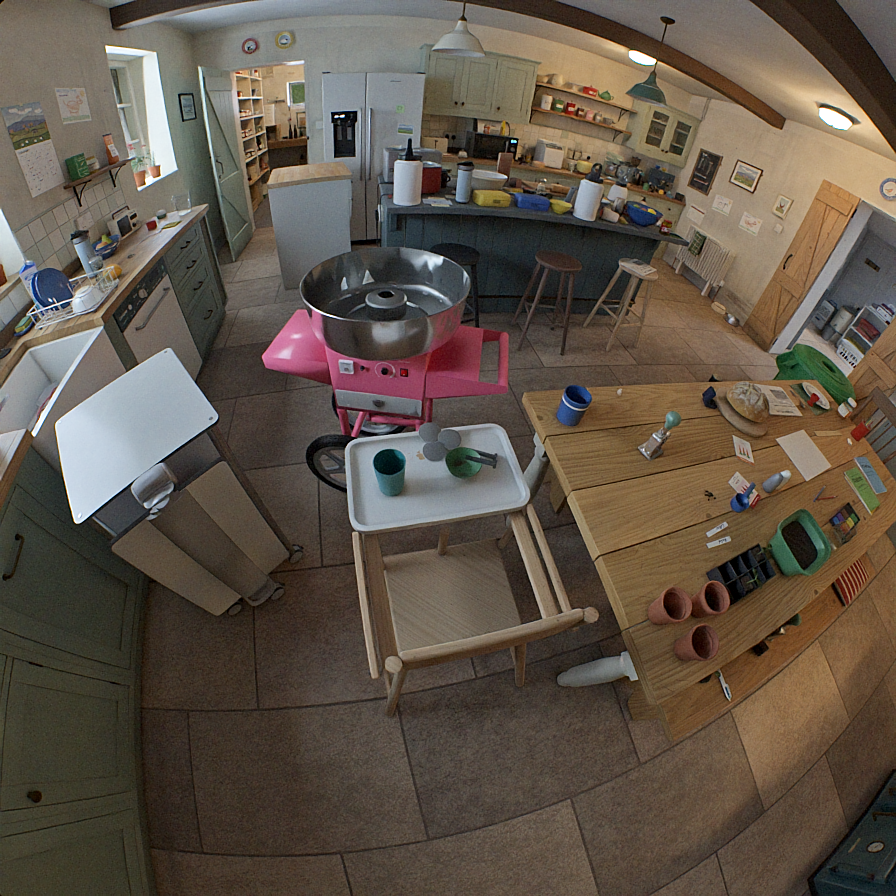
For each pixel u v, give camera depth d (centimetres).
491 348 247.9
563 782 98.3
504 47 253.0
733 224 325.3
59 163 90.3
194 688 102.2
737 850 72.3
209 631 117.5
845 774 82.9
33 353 88.7
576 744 107.7
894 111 64.5
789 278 270.6
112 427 70.0
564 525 168.3
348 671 118.5
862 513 95.2
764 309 312.5
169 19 118.3
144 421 72.5
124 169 146.1
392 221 198.0
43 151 77.1
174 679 102.2
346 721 106.8
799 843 67.2
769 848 69.5
